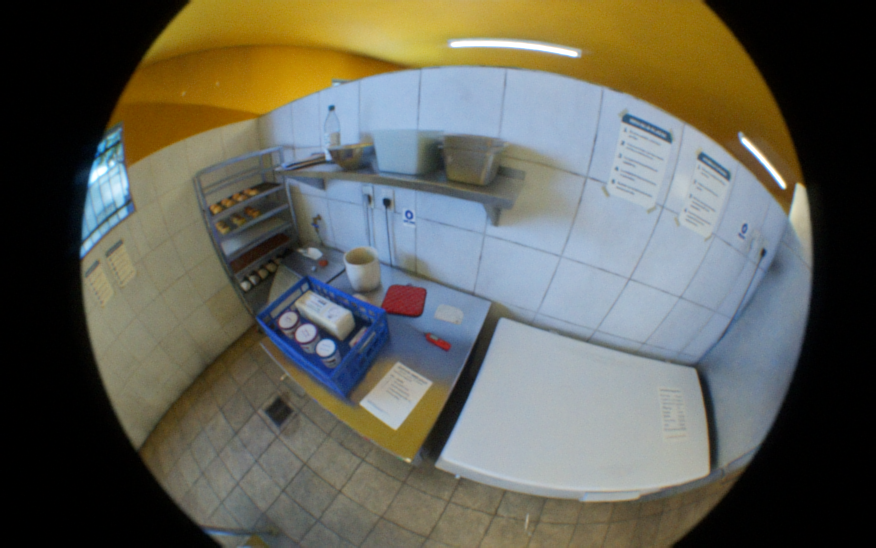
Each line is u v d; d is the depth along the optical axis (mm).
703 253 482
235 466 541
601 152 557
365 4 690
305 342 645
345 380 630
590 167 601
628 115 445
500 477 421
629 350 853
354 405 567
